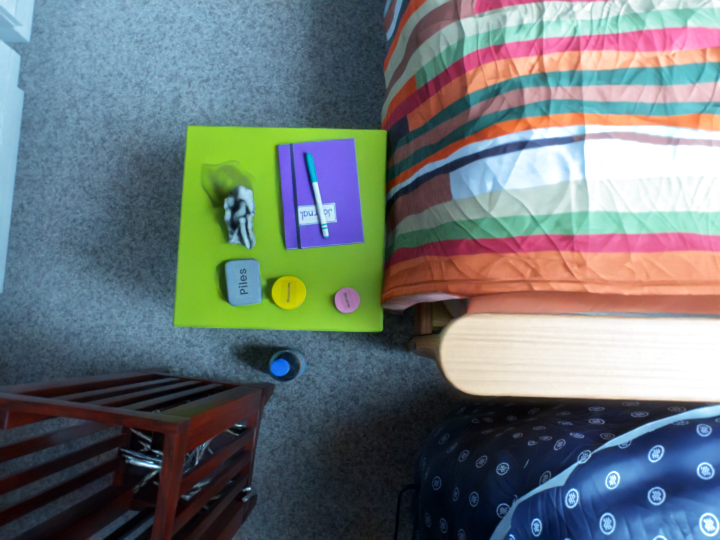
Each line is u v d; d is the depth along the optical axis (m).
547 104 0.713
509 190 0.709
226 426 0.883
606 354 0.403
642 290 0.677
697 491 0.629
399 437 1.274
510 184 0.708
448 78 0.814
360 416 1.280
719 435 0.668
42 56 1.393
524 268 0.703
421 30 0.864
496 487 0.707
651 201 0.664
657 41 0.720
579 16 0.752
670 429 0.686
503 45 0.762
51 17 1.406
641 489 0.650
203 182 0.965
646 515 0.627
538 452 0.707
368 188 0.962
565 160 0.680
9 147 1.231
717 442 0.663
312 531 1.249
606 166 0.667
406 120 0.915
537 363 0.402
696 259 0.665
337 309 0.936
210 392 1.056
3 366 1.298
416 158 0.878
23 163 1.359
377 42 1.394
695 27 0.723
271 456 1.270
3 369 1.297
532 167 0.695
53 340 1.305
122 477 1.128
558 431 0.728
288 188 0.948
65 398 0.733
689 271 0.666
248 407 1.033
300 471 1.266
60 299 1.317
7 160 1.226
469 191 0.749
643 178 0.663
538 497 0.671
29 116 1.374
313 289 0.941
